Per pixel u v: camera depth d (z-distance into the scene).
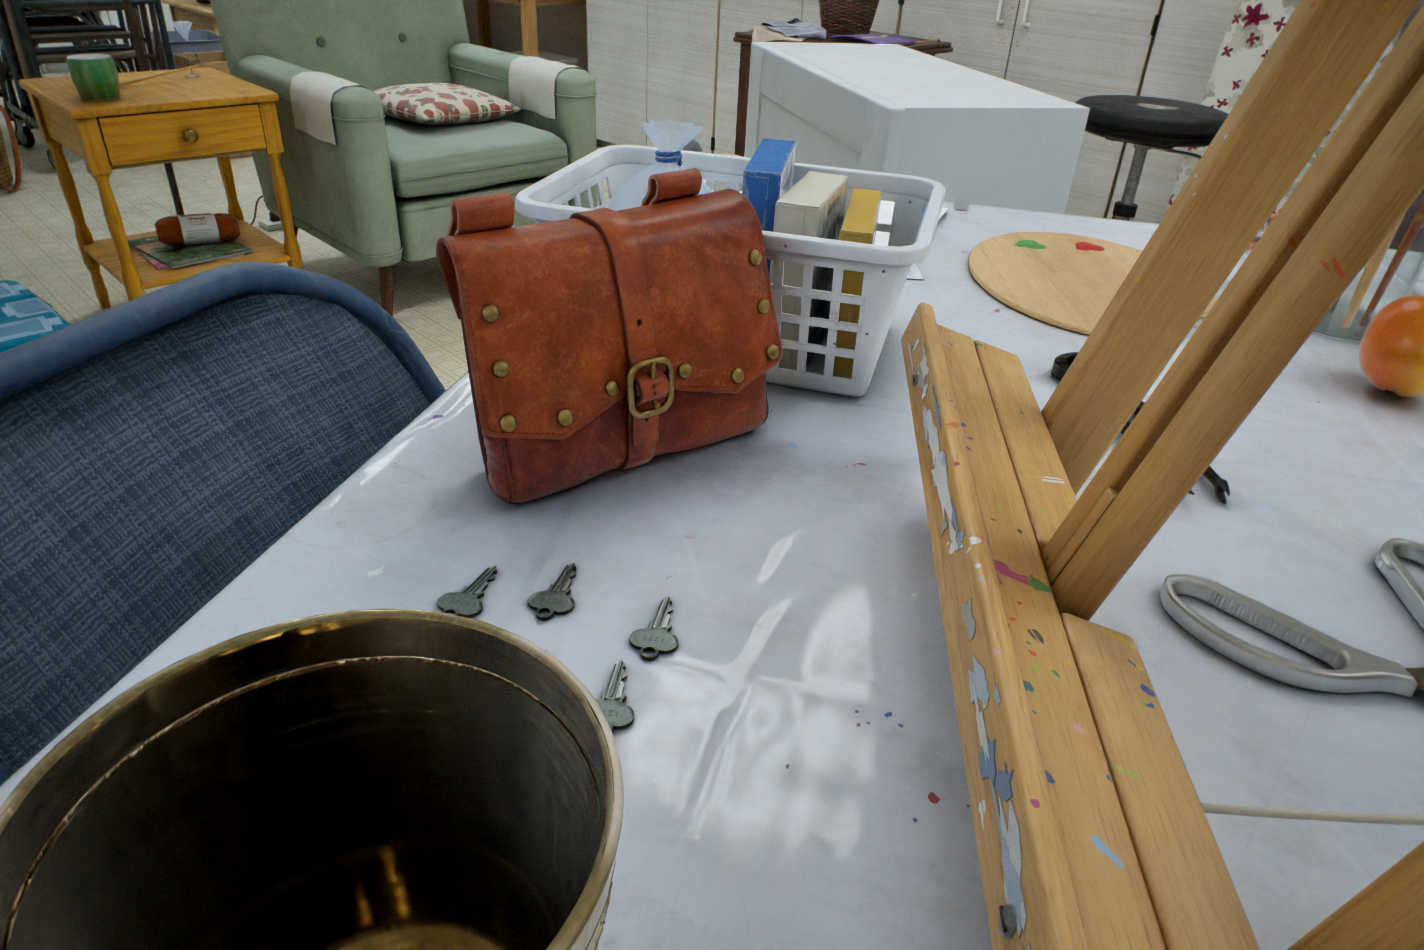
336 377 0.696
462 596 0.443
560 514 0.510
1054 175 1.545
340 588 0.448
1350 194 0.256
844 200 0.682
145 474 0.568
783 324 0.649
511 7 5.138
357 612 0.194
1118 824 0.249
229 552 0.600
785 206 0.608
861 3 2.738
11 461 0.503
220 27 2.575
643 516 0.511
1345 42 0.369
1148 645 0.439
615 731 0.379
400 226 2.444
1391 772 0.379
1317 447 0.617
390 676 0.201
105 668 0.509
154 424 0.584
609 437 0.519
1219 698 0.411
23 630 0.478
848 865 0.330
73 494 0.526
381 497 0.516
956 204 1.091
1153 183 2.646
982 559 0.319
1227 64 2.322
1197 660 0.431
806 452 0.582
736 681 0.406
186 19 4.664
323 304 0.702
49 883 0.156
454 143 2.497
